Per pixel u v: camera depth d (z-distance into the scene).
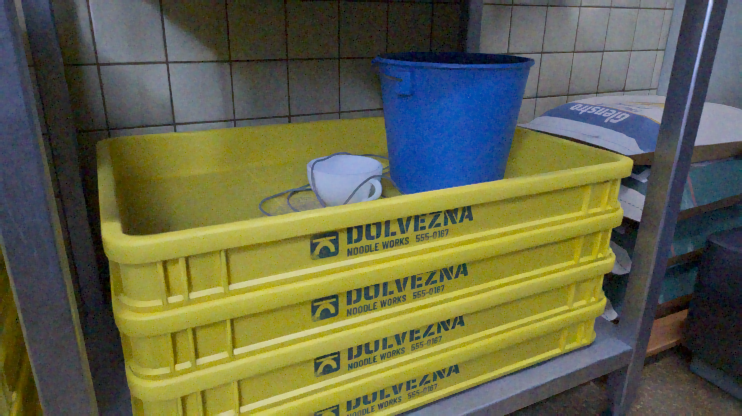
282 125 0.866
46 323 0.381
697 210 0.990
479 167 0.692
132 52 0.808
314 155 0.907
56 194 0.822
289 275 0.500
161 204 0.689
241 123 0.920
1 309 0.526
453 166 0.685
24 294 0.368
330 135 0.910
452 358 0.632
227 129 0.828
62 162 0.759
